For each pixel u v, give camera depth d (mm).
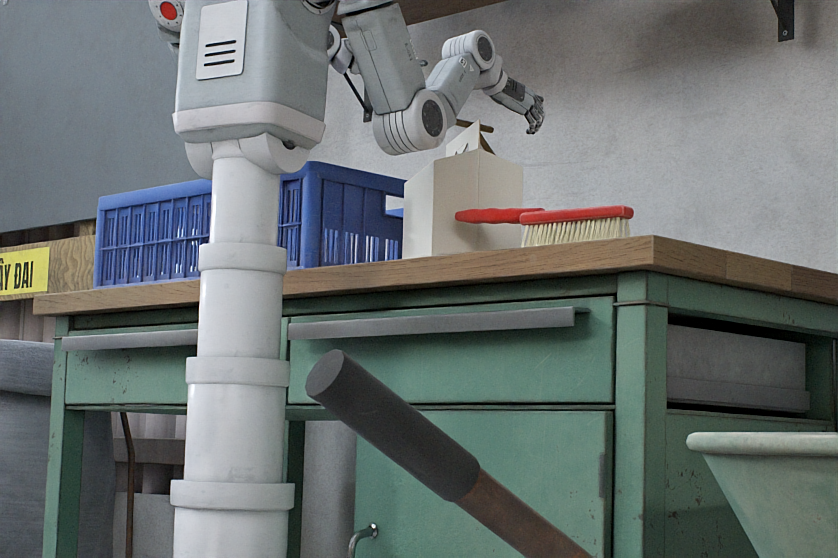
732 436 1197
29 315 4025
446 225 2133
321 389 960
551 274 1881
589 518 1806
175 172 3450
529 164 2814
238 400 1935
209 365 1942
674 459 1895
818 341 2201
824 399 2185
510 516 1039
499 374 1946
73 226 3952
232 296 1959
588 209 1950
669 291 1835
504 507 1035
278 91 1956
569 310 1832
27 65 3969
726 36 2532
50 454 2681
